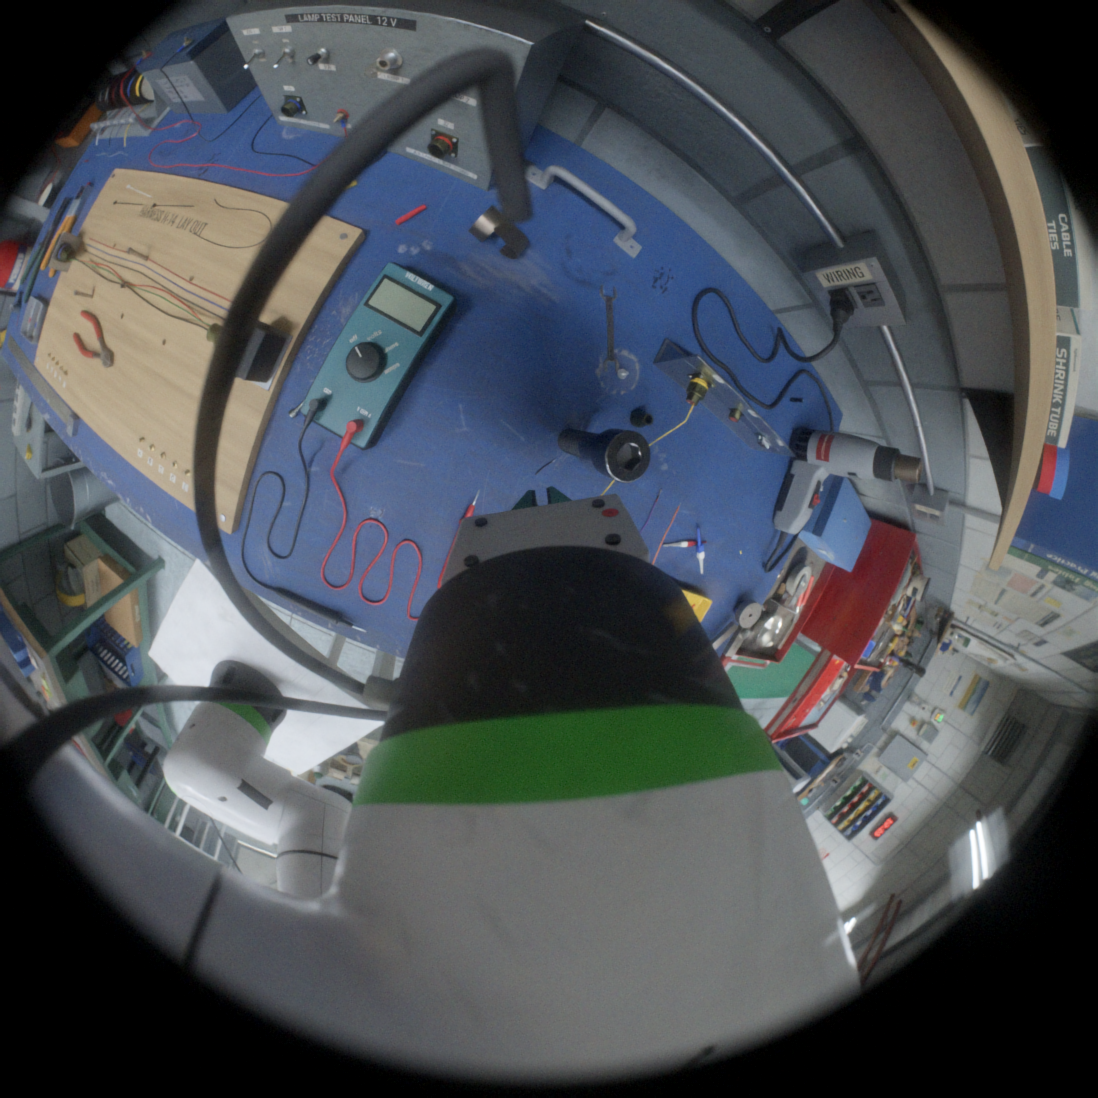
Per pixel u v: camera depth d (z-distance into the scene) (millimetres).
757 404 444
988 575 415
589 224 330
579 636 61
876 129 77
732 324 407
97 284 126
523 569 83
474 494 364
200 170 160
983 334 138
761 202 259
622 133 260
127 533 832
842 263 221
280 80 105
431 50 103
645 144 264
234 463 267
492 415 351
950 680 1289
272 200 210
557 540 136
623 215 298
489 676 55
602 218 331
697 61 122
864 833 1067
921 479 473
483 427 351
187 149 131
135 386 200
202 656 341
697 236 366
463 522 163
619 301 360
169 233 166
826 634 789
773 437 370
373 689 78
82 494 476
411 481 343
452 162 252
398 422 327
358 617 355
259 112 159
